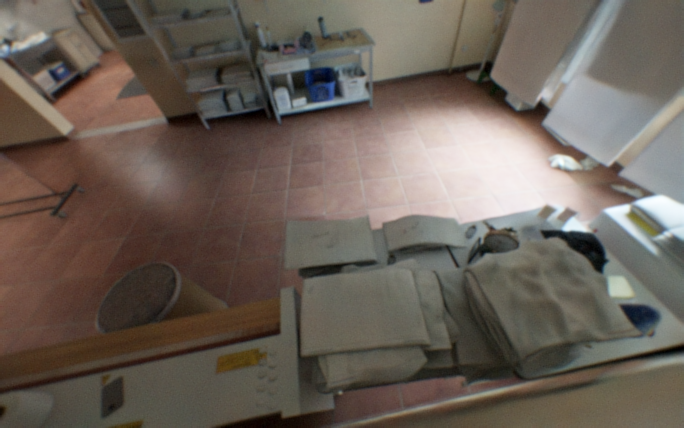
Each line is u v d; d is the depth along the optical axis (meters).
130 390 0.794
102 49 7.129
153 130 3.845
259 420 1.448
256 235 2.330
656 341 0.916
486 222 1.315
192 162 3.194
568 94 1.449
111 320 1.256
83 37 6.577
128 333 0.963
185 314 1.406
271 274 2.052
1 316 2.037
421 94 3.781
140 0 2.844
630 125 1.142
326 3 3.162
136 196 2.861
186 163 3.192
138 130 3.892
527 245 0.840
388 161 2.840
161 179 3.024
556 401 0.514
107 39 6.879
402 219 1.331
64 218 2.735
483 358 0.844
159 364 0.835
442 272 1.008
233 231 2.388
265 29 3.257
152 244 2.378
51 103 4.975
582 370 1.285
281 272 2.055
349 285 0.901
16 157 3.706
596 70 1.278
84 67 5.771
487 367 0.847
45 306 2.059
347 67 3.802
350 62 3.754
